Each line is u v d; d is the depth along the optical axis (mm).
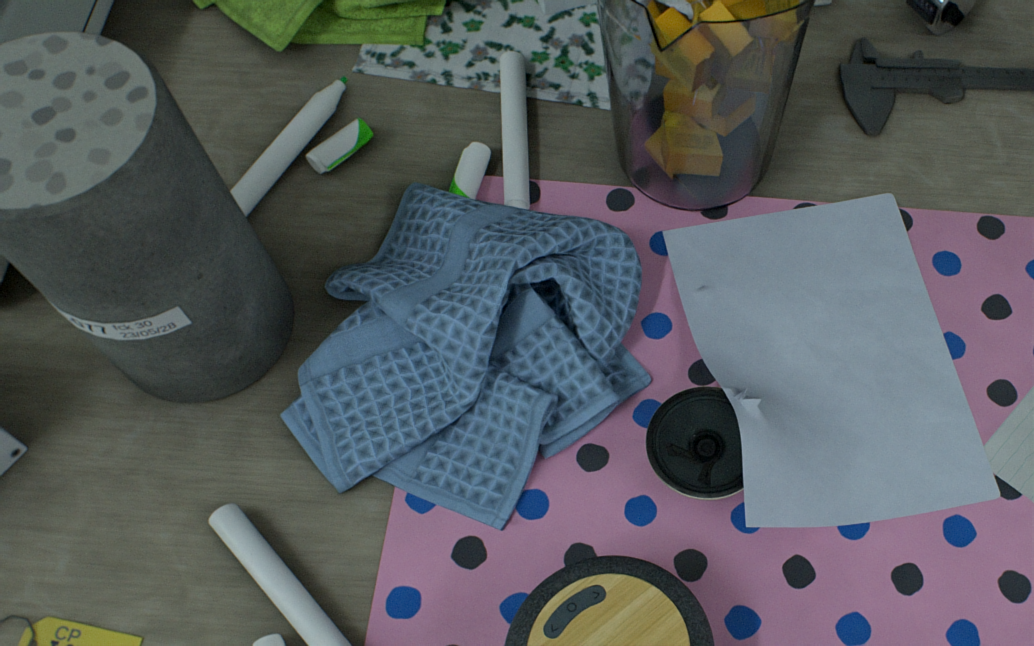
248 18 665
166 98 433
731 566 546
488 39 681
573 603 481
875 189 652
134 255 446
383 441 545
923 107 681
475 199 630
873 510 559
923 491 568
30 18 579
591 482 560
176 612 520
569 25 690
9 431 554
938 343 607
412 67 668
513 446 551
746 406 549
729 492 534
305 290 599
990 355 607
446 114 656
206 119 644
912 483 569
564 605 481
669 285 614
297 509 546
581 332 563
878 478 568
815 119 671
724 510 558
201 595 525
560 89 668
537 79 670
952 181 658
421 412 552
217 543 536
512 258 541
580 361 556
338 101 655
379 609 526
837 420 581
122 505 541
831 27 704
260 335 552
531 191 635
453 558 539
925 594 546
